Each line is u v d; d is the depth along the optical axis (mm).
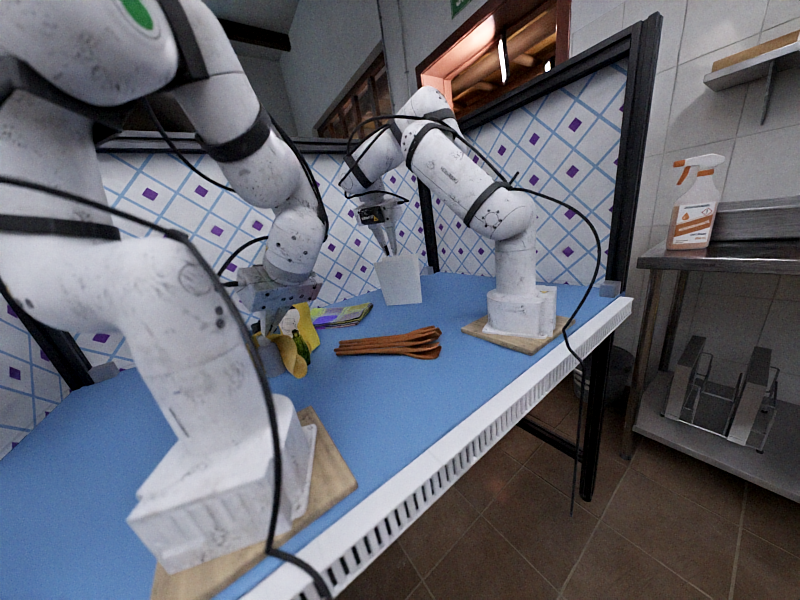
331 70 2916
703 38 948
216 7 2900
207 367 227
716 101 969
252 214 831
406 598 817
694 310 1200
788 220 737
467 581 831
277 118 4081
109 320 202
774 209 748
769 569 756
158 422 466
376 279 1146
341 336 712
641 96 549
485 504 1038
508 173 869
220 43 258
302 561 220
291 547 245
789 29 820
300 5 2992
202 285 220
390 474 301
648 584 764
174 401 222
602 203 692
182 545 222
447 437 341
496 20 1518
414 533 980
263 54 3743
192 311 214
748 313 1073
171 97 1608
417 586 840
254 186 319
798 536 812
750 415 851
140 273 192
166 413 229
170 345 208
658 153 1129
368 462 320
